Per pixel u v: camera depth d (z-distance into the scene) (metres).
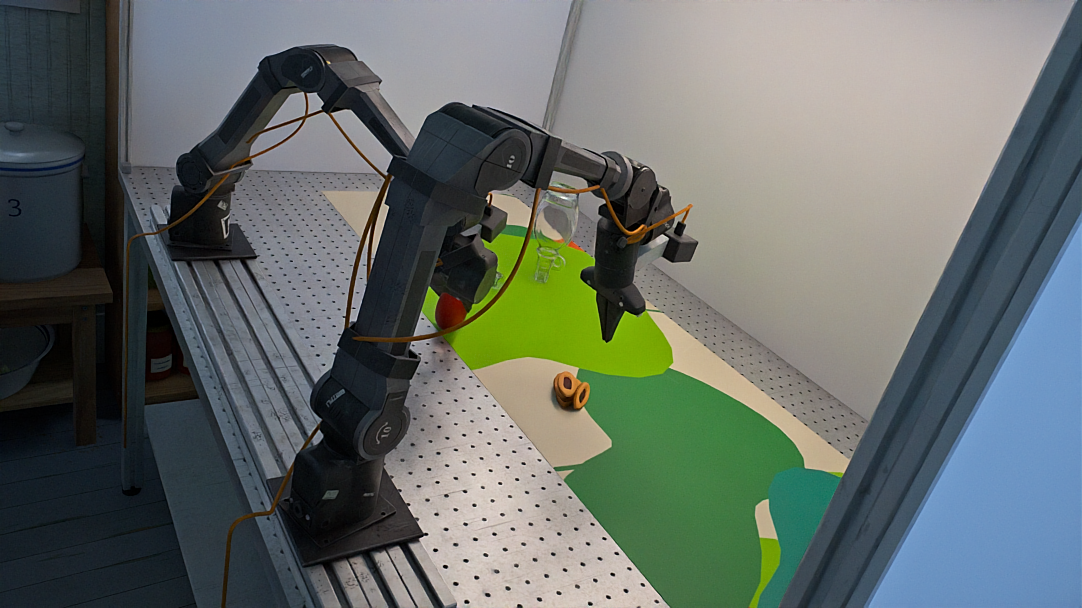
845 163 1.387
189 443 1.776
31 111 1.938
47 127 1.853
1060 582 0.402
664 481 1.083
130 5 1.449
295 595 0.776
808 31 1.434
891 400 0.239
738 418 1.281
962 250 0.219
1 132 1.746
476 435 1.076
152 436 1.767
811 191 1.447
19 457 1.926
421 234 0.702
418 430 1.056
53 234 1.787
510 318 1.402
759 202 1.546
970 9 1.199
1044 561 0.358
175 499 1.620
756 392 1.374
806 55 1.441
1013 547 0.314
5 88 1.885
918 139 1.277
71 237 1.839
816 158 1.435
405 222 0.704
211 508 1.622
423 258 0.717
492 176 0.711
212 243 1.271
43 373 2.039
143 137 1.586
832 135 1.405
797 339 1.490
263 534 0.835
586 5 1.950
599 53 1.919
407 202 0.701
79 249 1.888
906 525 0.237
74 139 1.833
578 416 1.175
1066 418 0.269
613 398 1.244
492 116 0.753
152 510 1.879
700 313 1.622
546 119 2.086
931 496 0.232
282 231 1.499
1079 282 0.214
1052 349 0.228
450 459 1.018
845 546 0.260
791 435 1.272
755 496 1.102
